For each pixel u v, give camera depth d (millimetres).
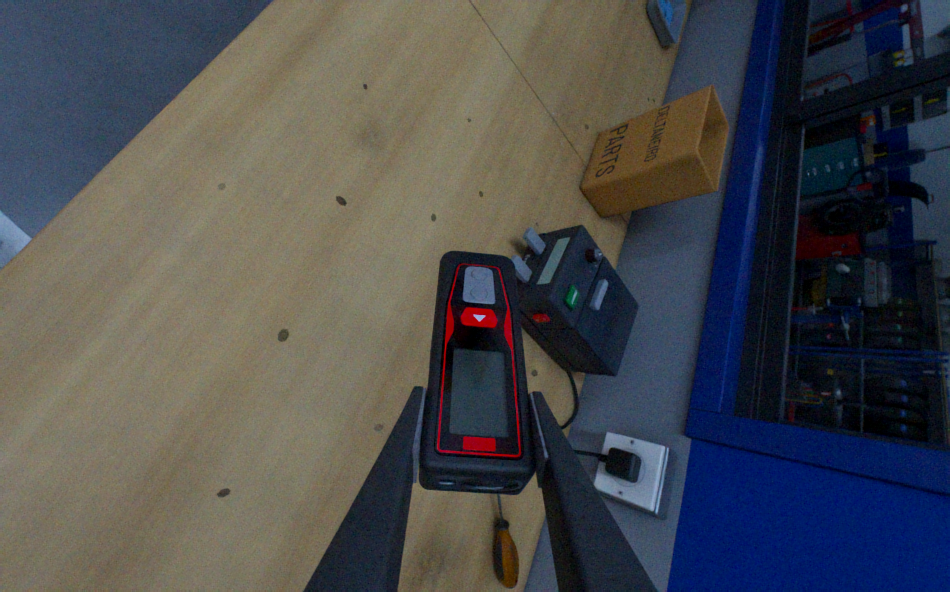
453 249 499
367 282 418
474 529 502
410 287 454
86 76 923
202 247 322
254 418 342
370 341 418
